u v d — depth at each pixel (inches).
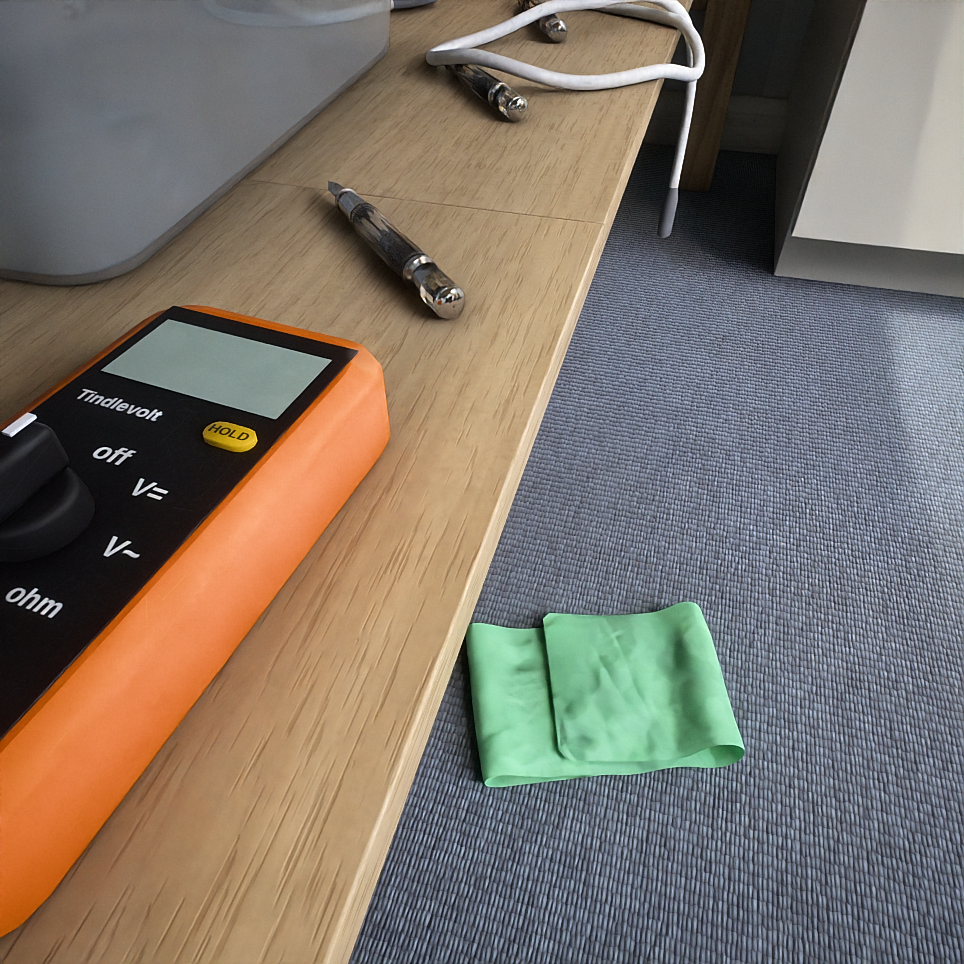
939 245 27.80
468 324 10.18
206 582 5.75
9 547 5.48
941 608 19.92
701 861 15.41
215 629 6.00
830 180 27.31
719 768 16.80
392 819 5.78
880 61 24.54
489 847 15.62
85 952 4.87
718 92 35.56
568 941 14.40
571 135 15.20
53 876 5.00
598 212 12.65
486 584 20.56
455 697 18.09
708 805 16.22
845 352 28.42
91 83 17.62
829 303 30.95
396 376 9.33
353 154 14.55
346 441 7.28
